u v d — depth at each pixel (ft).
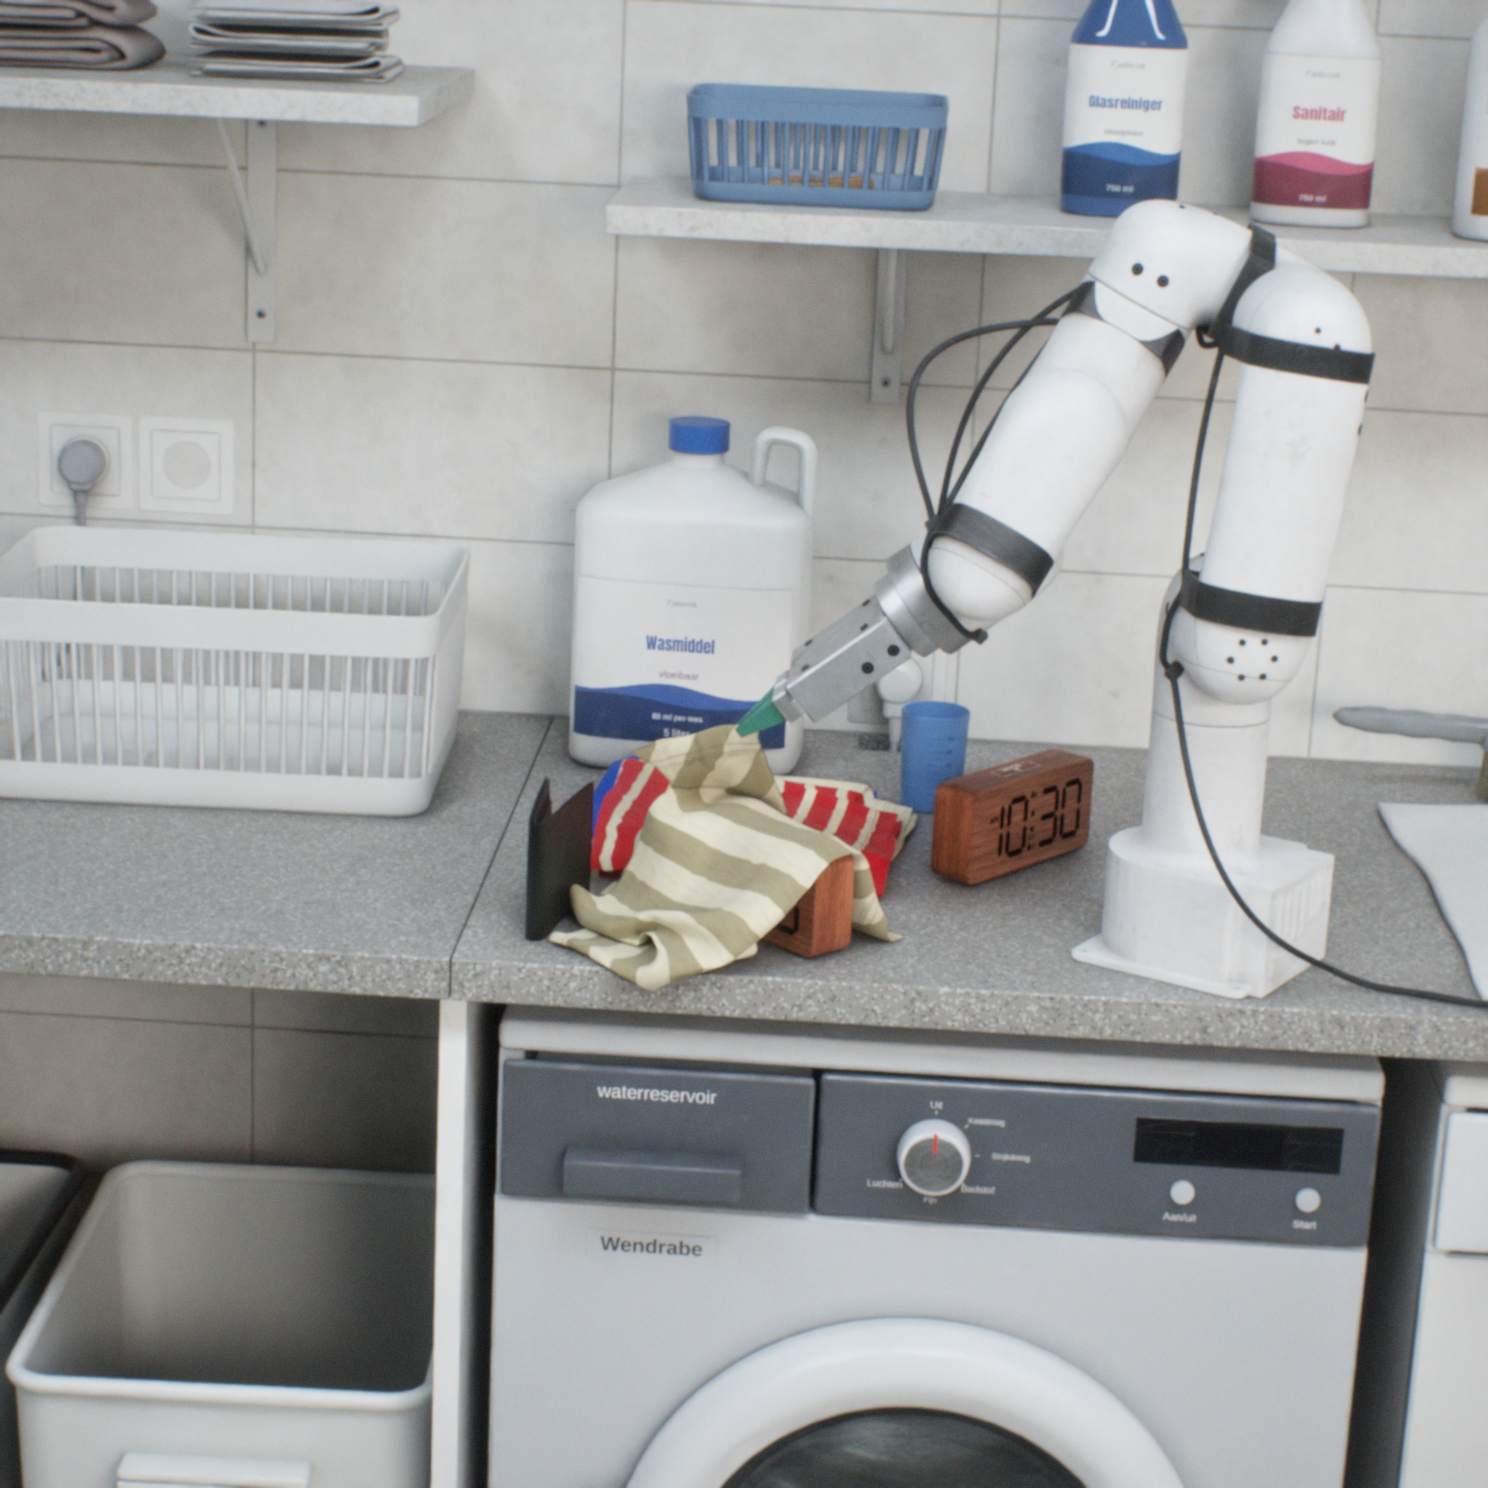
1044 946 7.360
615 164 8.648
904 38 8.517
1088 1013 7.062
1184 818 7.146
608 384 8.810
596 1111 7.248
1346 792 8.674
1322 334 6.541
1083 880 7.841
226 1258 9.071
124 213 8.757
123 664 9.101
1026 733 9.009
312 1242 9.054
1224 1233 7.251
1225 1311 7.316
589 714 8.532
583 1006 7.123
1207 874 7.117
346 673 7.959
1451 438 8.722
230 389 8.871
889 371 8.738
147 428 8.910
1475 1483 7.397
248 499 8.952
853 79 8.553
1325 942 7.350
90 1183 9.538
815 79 8.559
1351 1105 7.165
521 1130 7.271
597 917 7.257
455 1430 7.493
